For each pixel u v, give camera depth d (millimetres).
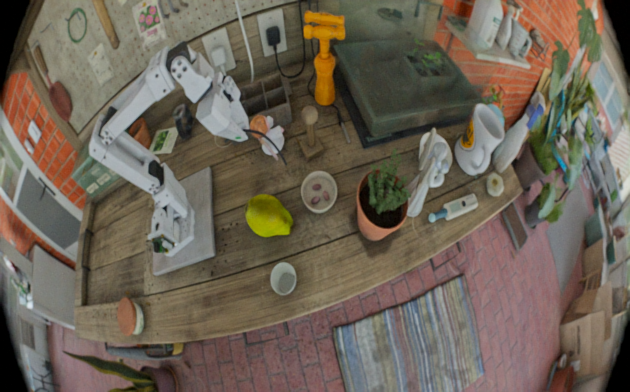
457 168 426
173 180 323
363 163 437
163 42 382
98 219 443
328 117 491
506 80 934
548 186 955
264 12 439
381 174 282
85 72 267
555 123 767
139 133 437
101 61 291
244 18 433
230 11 411
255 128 376
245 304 336
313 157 440
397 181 333
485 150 331
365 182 345
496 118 337
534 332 847
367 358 1004
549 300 903
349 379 961
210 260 367
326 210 388
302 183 424
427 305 1086
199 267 361
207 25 412
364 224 326
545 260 1055
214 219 400
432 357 963
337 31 366
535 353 769
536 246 1124
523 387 691
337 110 500
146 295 336
